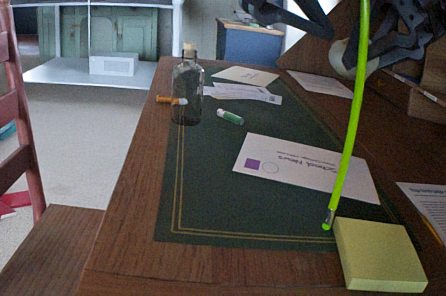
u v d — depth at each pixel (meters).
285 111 0.517
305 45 0.810
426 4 0.126
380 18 0.701
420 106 0.530
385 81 0.651
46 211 0.856
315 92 0.643
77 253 0.720
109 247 0.248
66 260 0.701
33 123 2.702
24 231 1.532
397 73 0.606
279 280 0.205
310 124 0.466
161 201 0.298
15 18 7.809
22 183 1.903
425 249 0.199
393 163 0.348
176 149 0.390
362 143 0.406
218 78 0.698
